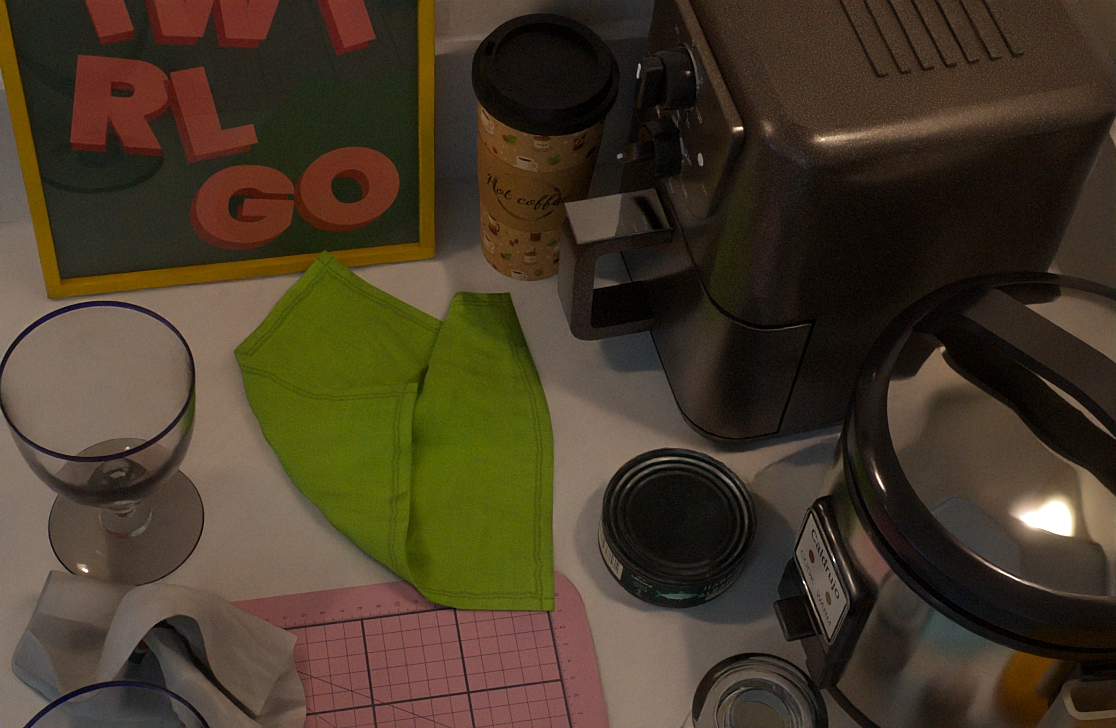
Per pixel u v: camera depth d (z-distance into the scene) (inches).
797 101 34.87
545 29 41.04
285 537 40.16
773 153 34.61
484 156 41.70
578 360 43.58
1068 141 36.04
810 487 42.18
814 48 35.71
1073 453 33.10
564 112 39.54
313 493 40.45
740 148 35.42
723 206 36.81
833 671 37.28
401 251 44.36
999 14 36.60
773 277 37.03
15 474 40.42
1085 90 35.78
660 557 39.41
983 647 33.55
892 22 36.31
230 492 40.67
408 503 40.46
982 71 35.78
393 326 43.56
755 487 42.03
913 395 33.95
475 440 41.90
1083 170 37.05
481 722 38.05
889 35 35.99
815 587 36.74
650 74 36.26
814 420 42.02
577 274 40.38
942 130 34.96
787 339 38.82
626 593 40.17
